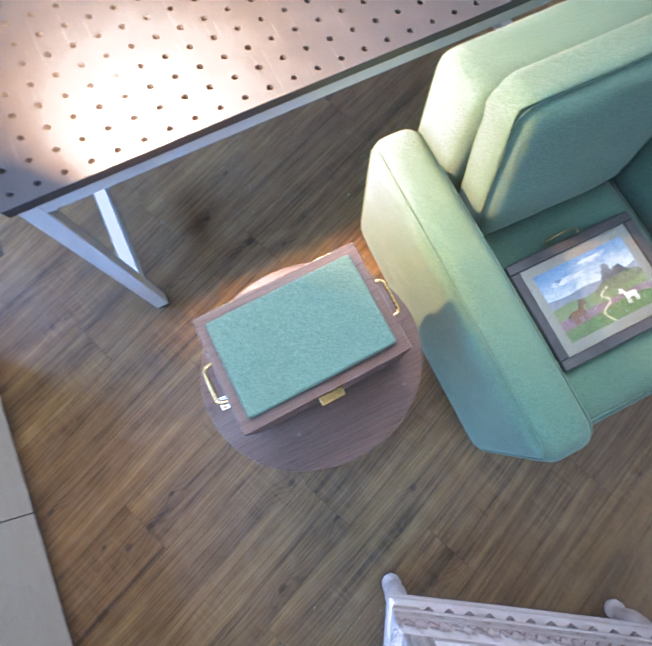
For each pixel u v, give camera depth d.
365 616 1.296
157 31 0.879
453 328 0.975
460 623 0.980
